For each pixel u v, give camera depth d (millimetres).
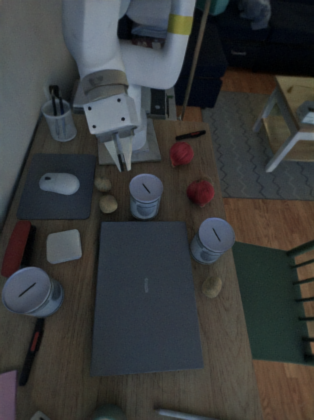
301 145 1730
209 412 441
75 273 546
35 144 731
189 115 2015
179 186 700
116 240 572
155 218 639
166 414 428
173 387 455
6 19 599
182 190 694
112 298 505
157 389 452
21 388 434
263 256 929
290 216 1583
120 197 662
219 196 695
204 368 476
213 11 2025
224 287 562
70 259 554
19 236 525
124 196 665
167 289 525
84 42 307
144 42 1471
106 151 729
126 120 376
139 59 513
